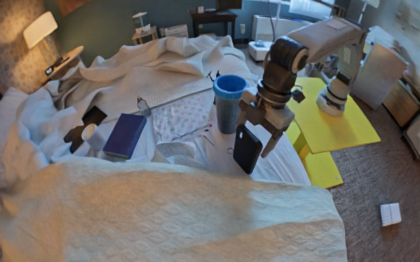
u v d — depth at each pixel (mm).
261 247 297
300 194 423
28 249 229
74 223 261
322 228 341
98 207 288
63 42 1134
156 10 1454
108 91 671
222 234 290
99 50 1580
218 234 288
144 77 694
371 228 913
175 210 301
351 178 1132
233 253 277
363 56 1801
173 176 326
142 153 513
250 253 287
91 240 253
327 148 624
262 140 542
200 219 302
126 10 1281
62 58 980
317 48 204
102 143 513
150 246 255
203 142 536
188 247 260
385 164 1203
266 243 303
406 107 1262
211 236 282
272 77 250
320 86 854
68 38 1140
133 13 1363
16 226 239
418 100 1112
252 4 1687
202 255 259
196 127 562
